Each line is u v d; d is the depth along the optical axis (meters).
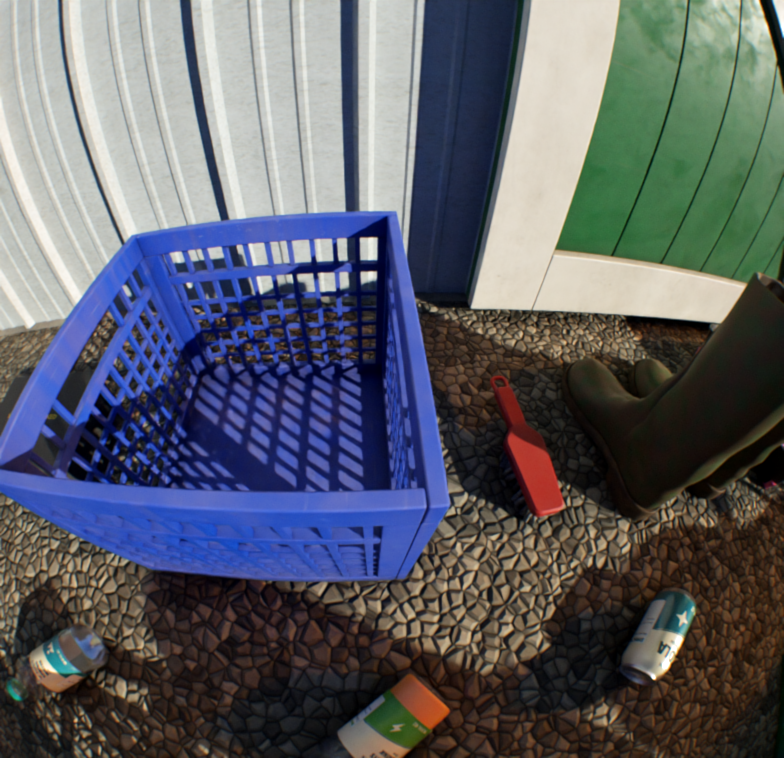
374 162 0.512
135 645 0.310
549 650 0.329
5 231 0.471
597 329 0.681
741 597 0.321
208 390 0.550
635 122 0.375
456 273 0.695
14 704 0.185
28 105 0.297
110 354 0.322
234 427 0.508
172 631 0.330
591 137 0.408
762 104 0.257
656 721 0.239
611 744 0.235
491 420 0.535
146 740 0.232
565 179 0.447
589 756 0.230
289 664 0.323
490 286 0.613
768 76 0.199
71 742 0.188
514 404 0.496
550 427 0.528
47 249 0.524
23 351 0.618
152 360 0.416
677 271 0.576
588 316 0.707
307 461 0.478
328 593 0.378
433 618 0.361
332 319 0.671
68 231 0.518
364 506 0.170
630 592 0.362
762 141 0.320
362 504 0.171
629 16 0.240
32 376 0.216
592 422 0.507
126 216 0.521
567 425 0.530
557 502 0.402
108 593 0.345
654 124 0.370
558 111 0.366
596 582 0.376
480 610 0.365
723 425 0.263
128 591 0.352
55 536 0.379
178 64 0.345
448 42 0.360
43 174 0.412
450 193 0.559
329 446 0.494
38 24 0.175
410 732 0.239
